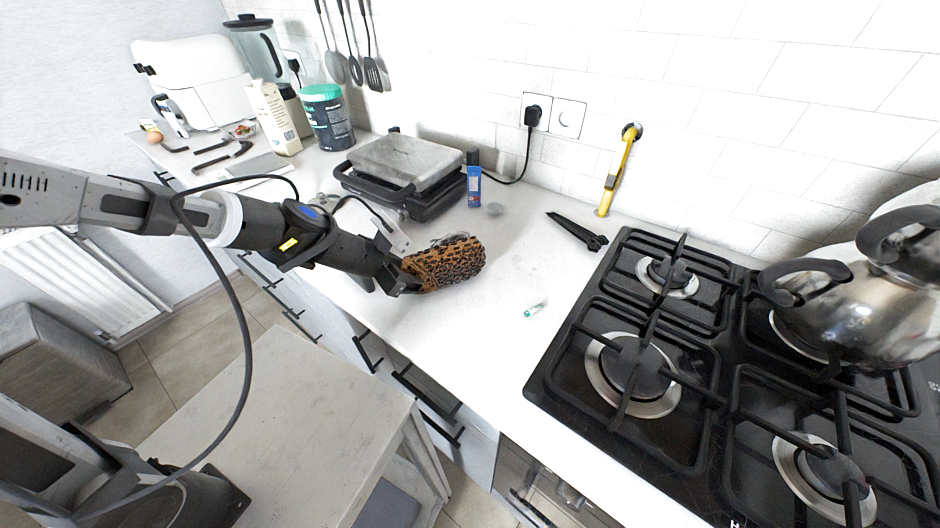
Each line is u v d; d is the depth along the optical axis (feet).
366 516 2.770
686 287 1.894
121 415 4.235
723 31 1.590
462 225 2.455
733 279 1.882
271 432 1.374
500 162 2.980
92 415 4.111
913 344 1.211
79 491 0.736
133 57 3.908
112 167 4.156
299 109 3.631
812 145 1.633
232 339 5.106
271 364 1.617
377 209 2.645
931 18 1.215
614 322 1.733
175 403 4.346
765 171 1.815
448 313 1.826
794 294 1.478
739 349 1.595
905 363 1.277
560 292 1.927
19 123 3.428
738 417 1.263
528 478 1.730
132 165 4.304
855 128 1.506
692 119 1.884
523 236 2.339
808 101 1.550
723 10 1.547
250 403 1.470
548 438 1.328
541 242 2.283
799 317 1.451
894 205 1.195
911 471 1.191
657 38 1.764
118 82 3.893
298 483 1.233
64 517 0.659
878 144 1.491
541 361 1.570
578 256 2.165
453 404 1.927
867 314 1.252
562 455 1.280
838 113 1.512
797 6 1.401
